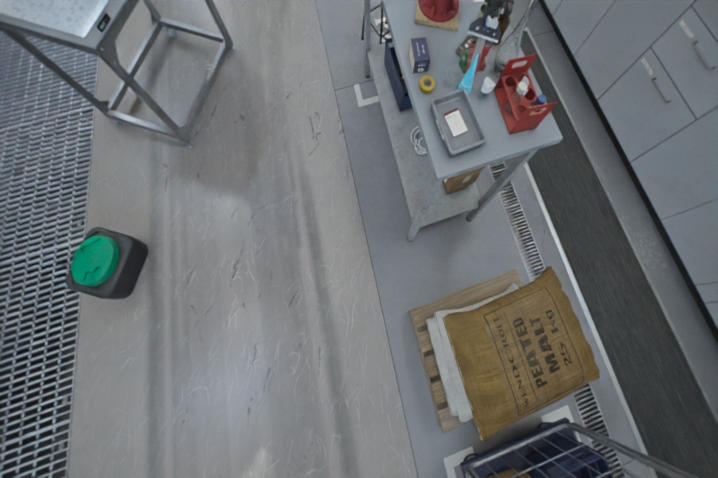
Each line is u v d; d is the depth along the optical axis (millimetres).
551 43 2287
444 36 1150
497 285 1609
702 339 1654
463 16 1182
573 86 2167
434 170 979
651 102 1675
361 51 2241
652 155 1725
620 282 1739
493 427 1031
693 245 1609
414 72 1092
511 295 1138
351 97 2114
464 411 1209
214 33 2126
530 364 1027
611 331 1657
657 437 1506
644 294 1720
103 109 1888
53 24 1236
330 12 2356
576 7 2020
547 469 1184
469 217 1795
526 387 1006
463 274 1746
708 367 1611
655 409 1544
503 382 1010
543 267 1770
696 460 1480
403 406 1537
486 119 1038
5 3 1268
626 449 1055
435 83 1082
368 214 1851
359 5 2382
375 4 2388
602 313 1686
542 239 1816
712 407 1551
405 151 1736
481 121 1035
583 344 1067
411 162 1715
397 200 1881
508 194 1910
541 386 1007
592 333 1656
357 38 2279
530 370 1022
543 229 1835
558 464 1189
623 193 1915
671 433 1512
